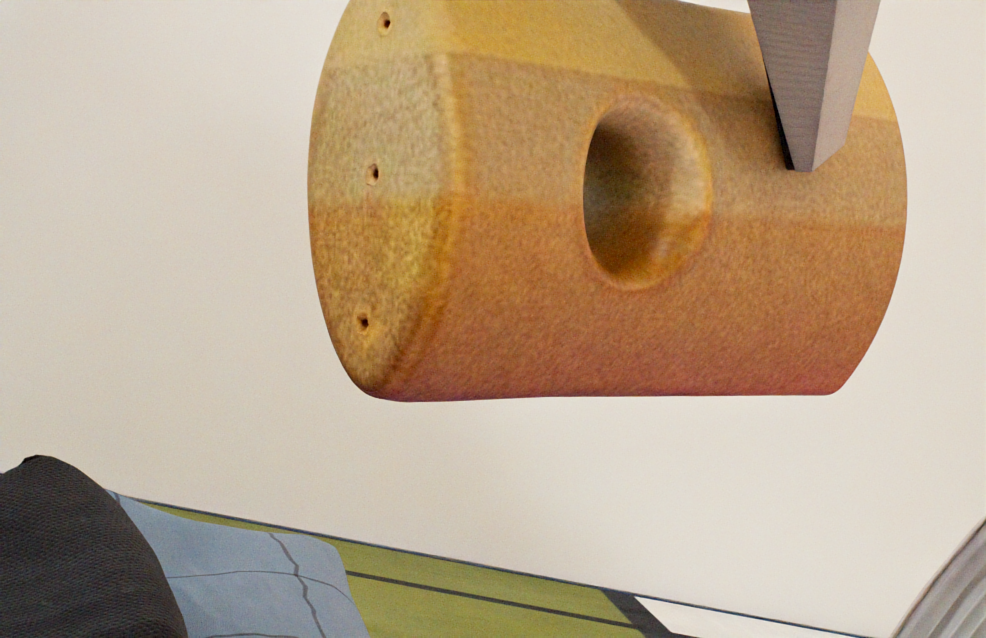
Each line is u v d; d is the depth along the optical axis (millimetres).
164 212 1113
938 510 1138
